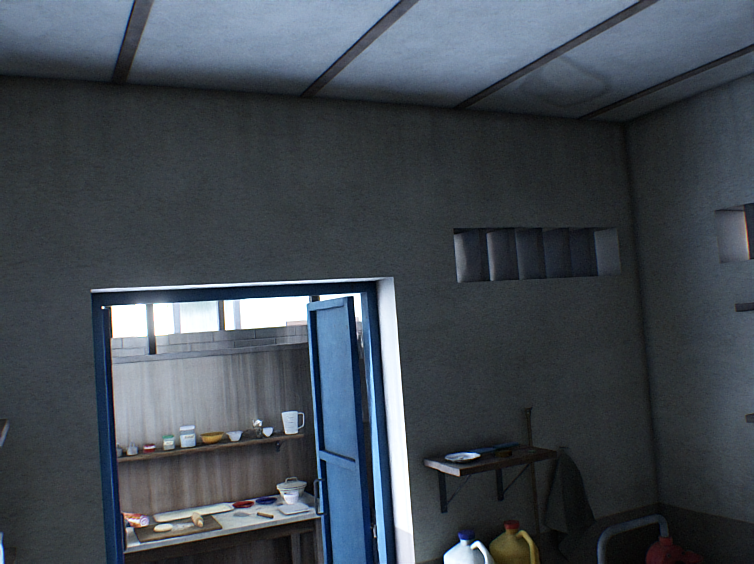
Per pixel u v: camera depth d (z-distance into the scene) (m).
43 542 1.923
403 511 2.466
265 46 1.944
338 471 2.869
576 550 2.707
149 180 2.136
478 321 2.603
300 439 4.972
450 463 2.326
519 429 2.640
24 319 1.954
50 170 2.017
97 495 1.995
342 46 1.985
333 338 2.859
